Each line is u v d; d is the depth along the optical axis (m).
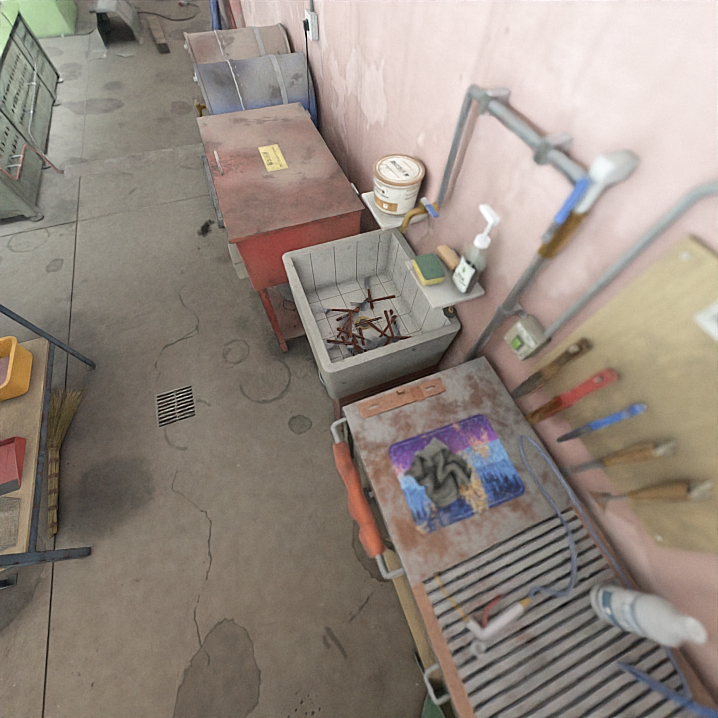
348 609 1.320
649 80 0.426
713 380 0.451
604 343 0.591
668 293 0.470
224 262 2.275
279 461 1.606
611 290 0.561
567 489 0.765
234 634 1.272
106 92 3.496
